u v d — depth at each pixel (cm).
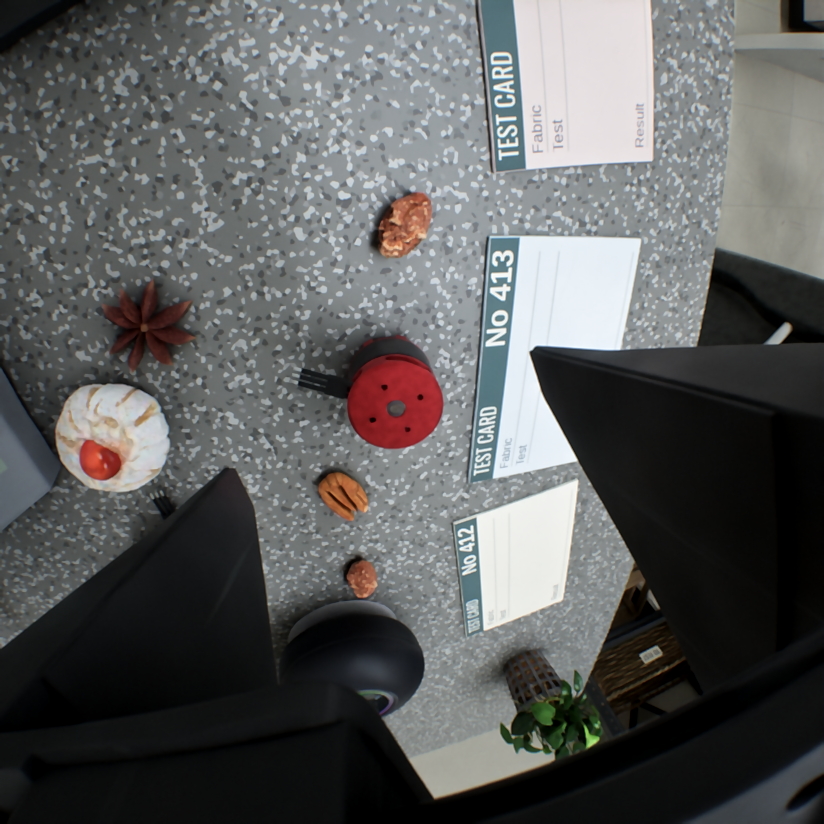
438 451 23.4
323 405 20.4
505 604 32.2
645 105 16.7
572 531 30.2
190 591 7.4
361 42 13.5
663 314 23.0
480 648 35.1
